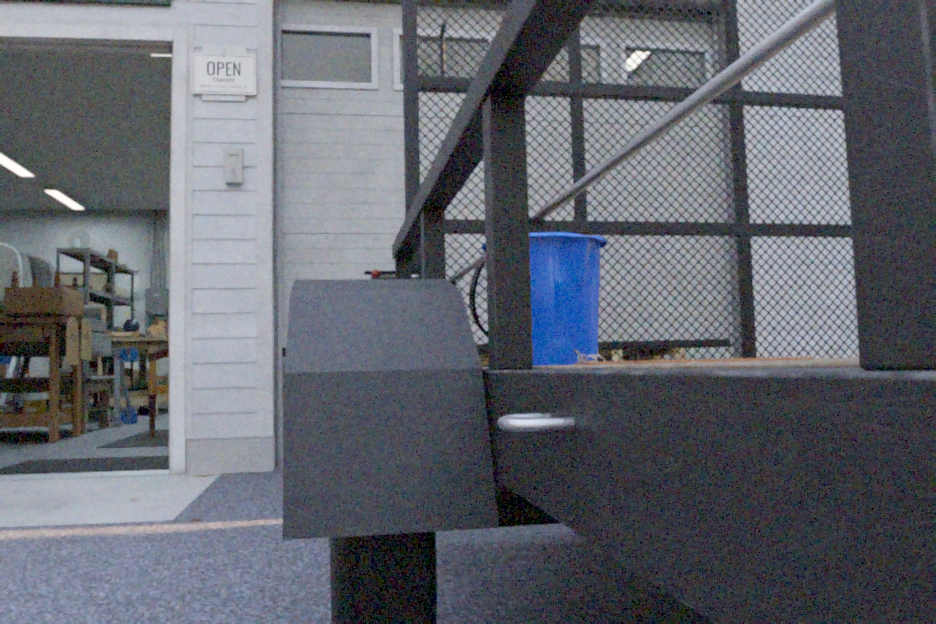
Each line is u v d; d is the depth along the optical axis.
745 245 2.244
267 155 3.644
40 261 6.563
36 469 3.690
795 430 0.273
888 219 0.232
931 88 0.215
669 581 0.378
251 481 3.228
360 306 0.899
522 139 0.821
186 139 3.585
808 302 4.073
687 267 4.171
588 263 1.602
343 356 0.817
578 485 0.519
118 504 2.703
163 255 11.917
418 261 2.072
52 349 5.242
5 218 11.555
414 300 0.919
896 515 0.223
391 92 3.967
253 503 2.687
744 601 0.308
